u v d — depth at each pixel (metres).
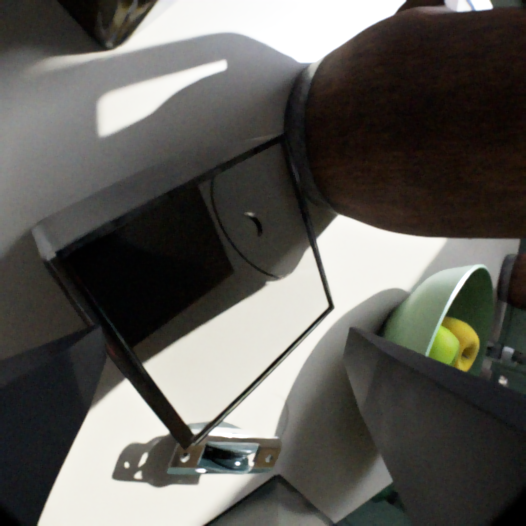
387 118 0.135
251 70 0.179
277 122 0.197
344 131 0.153
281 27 0.188
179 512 0.196
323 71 0.169
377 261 0.299
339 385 0.292
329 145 0.164
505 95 0.104
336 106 0.155
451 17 0.126
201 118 0.165
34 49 0.113
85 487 0.153
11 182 0.117
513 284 0.624
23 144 0.118
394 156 0.139
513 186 0.115
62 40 0.119
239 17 0.169
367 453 0.363
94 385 0.067
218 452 0.180
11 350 0.125
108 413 0.157
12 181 0.117
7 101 0.111
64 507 0.146
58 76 0.121
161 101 0.150
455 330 0.324
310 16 0.201
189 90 0.158
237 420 0.216
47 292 0.132
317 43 0.209
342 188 0.173
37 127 0.120
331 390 0.285
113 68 0.134
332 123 0.158
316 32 0.207
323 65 0.173
